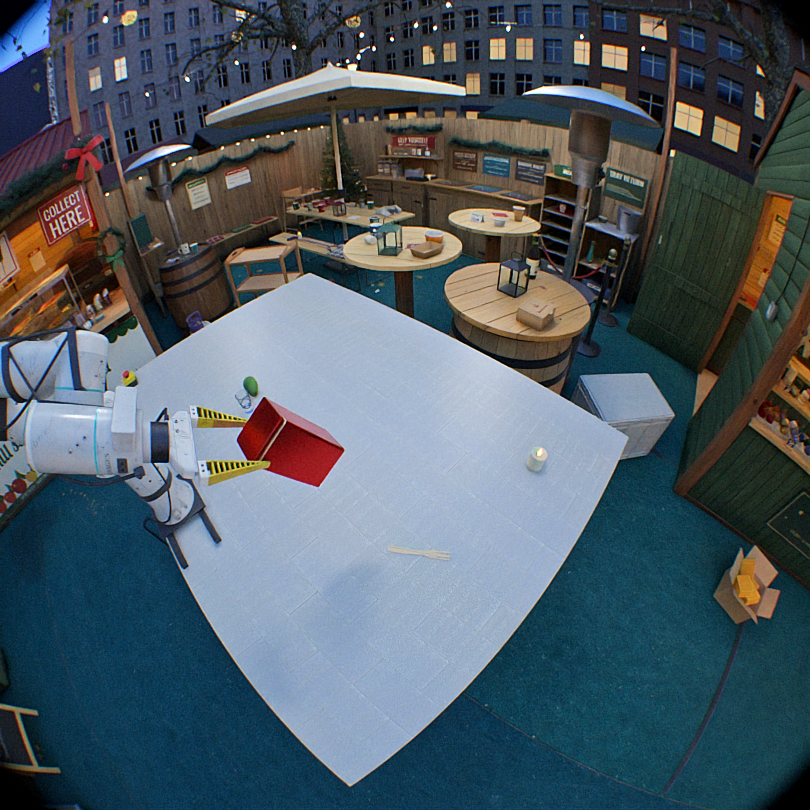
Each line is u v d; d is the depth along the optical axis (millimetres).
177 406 1187
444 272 3904
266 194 4695
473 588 727
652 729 785
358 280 3544
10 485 1452
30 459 238
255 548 802
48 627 997
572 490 894
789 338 813
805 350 1029
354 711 521
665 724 777
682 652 1044
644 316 2785
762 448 1138
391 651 626
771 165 1015
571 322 1376
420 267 1641
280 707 512
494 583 731
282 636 641
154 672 1064
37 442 245
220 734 903
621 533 1631
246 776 754
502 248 3845
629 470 1923
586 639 1249
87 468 309
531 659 1226
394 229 1621
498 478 941
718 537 1463
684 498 1714
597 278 3516
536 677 1156
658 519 1649
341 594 725
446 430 1072
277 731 975
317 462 597
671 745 665
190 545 791
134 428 338
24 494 1603
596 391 1852
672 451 1988
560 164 3031
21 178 600
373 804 721
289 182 4863
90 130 969
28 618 962
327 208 3764
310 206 3667
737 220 1538
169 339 3248
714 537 1471
